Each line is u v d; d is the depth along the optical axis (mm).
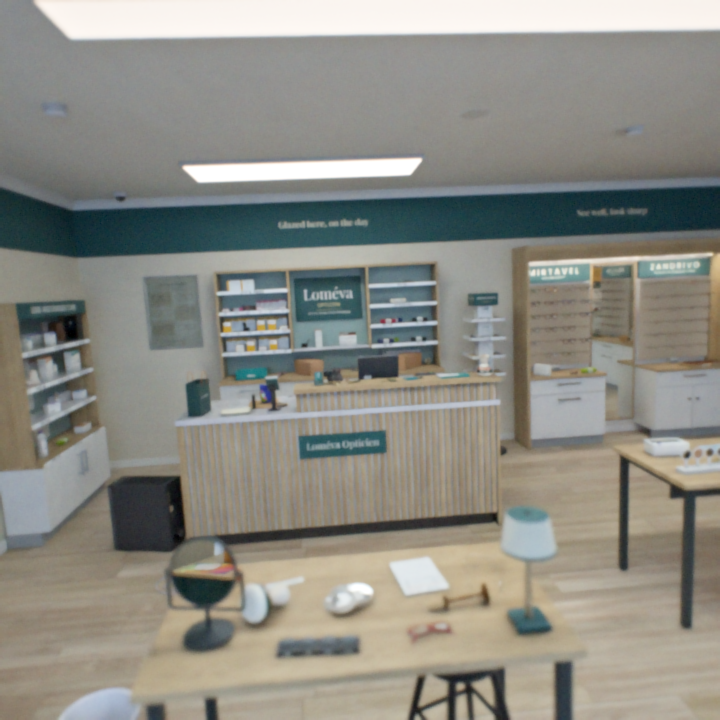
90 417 5099
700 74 2753
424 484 3895
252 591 1674
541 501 4378
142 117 2985
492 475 3929
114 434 5751
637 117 3459
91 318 5585
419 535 3893
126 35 1977
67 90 2550
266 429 3752
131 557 3777
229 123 3167
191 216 5541
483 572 1912
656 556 3443
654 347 6054
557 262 5896
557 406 5696
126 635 2906
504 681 2144
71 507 4372
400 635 1591
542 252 5616
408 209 5710
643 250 5701
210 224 5566
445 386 3818
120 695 2121
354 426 3800
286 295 5700
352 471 3862
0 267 4144
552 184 5726
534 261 5636
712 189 5950
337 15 1909
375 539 3865
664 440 3110
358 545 3788
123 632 2933
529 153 4307
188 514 3782
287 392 5408
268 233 5624
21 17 1879
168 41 2110
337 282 5697
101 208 5449
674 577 3197
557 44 2313
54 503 4105
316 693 2421
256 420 3732
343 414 3776
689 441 3261
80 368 4911
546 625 1570
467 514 4012
